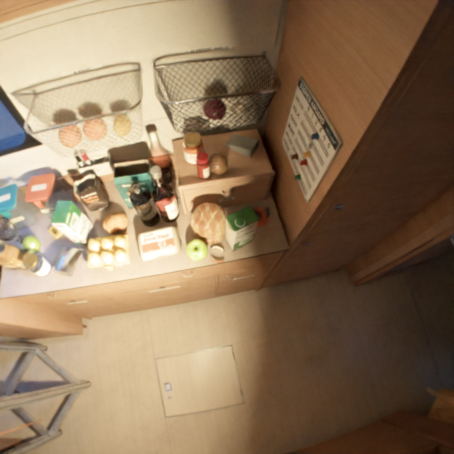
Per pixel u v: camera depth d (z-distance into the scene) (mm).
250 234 924
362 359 1612
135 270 957
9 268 911
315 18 505
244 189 986
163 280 1095
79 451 1313
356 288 1832
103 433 1380
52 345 1607
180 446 1373
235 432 1420
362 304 1780
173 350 1641
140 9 548
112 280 938
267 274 1401
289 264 1304
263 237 1023
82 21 533
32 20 487
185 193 928
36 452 1276
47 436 1221
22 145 822
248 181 942
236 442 1392
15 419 1357
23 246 916
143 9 550
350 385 1539
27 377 1494
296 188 862
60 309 1273
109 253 913
